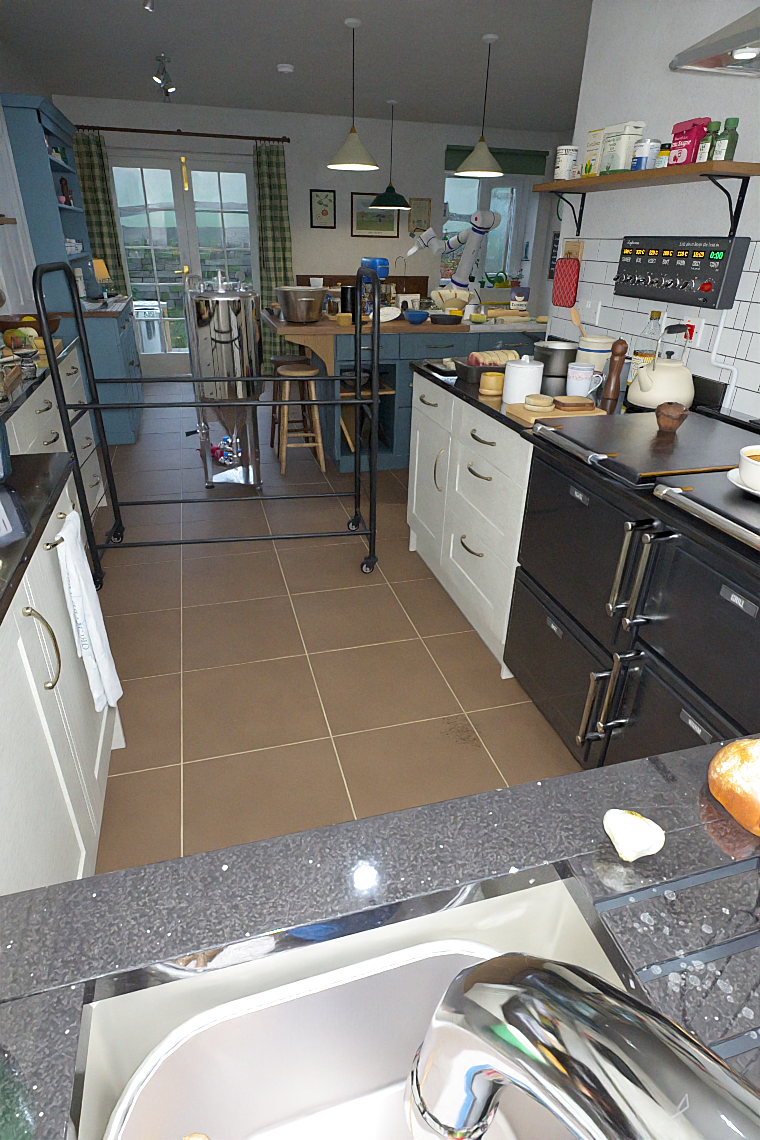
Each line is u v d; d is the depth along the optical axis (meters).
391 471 4.169
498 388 2.126
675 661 1.296
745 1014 0.431
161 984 0.466
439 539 2.629
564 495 1.619
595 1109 0.098
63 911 0.485
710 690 1.210
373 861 0.531
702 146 1.750
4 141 3.479
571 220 2.574
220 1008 0.478
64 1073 0.392
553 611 1.753
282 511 3.523
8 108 3.557
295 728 1.974
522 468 1.870
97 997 0.453
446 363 2.536
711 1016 0.430
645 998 0.448
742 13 1.721
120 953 0.458
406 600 2.687
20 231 3.604
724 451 1.503
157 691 2.117
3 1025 0.415
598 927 0.500
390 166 6.277
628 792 0.604
